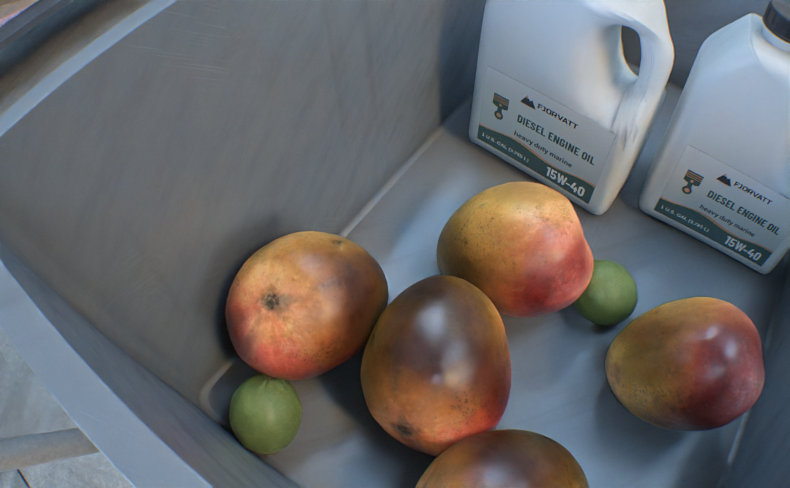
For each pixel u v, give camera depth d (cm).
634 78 52.6
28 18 107.0
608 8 42.3
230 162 40.8
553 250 44.5
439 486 35.4
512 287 45.6
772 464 37.0
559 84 50.9
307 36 41.4
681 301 43.2
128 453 15.2
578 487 36.1
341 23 44.0
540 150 58.7
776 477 35.1
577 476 36.8
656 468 44.9
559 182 60.0
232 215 43.6
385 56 51.6
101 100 28.6
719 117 45.6
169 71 32.0
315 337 41.2
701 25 65.5
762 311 53.7
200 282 43.6
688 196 54.4
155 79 31.4
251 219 45.9
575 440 46.9
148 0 146.6
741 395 36.5
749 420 46.2
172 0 29.6
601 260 51.6
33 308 18.0
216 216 42.0
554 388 49.8
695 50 68.7
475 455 36.1
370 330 44.9
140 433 15.6
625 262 57.5
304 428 47.8
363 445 47.0
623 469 45.1
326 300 41.3
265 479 30.0
